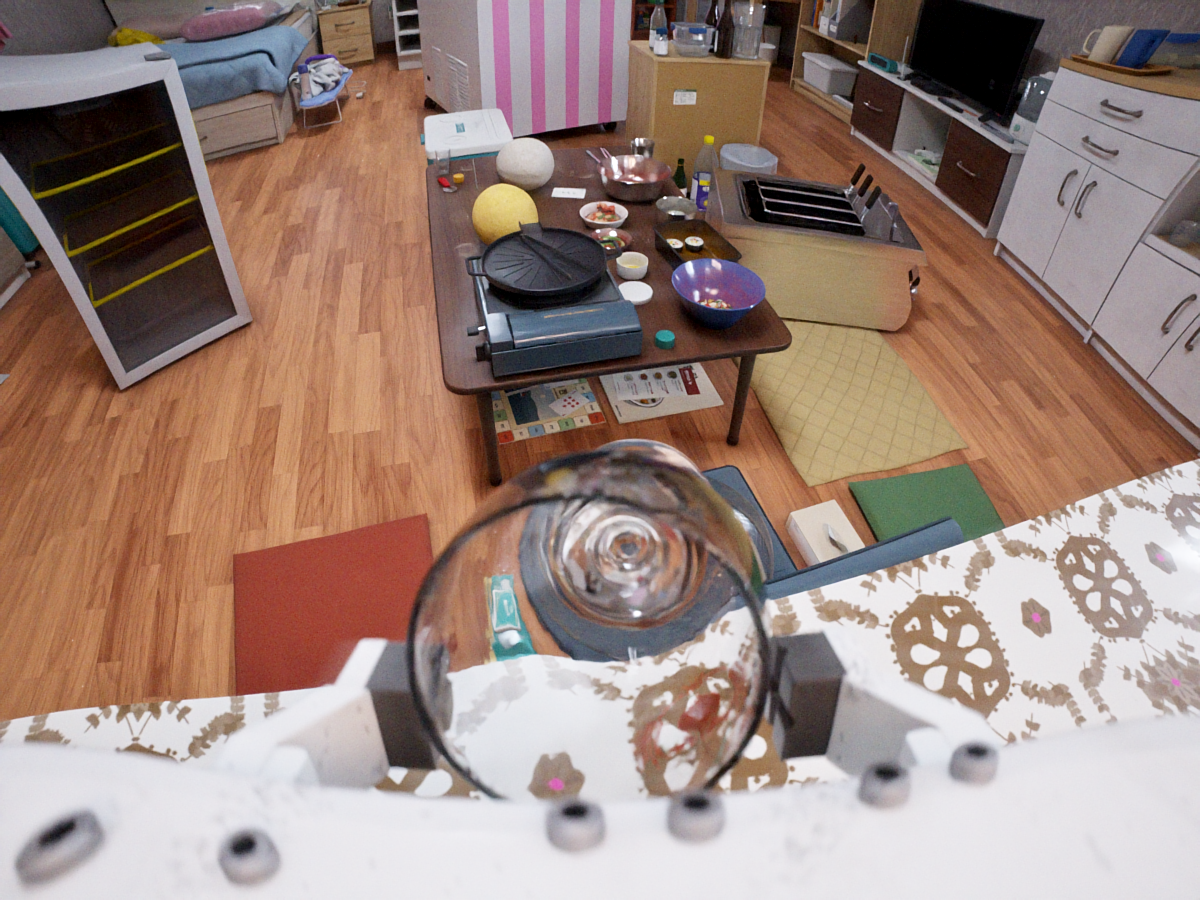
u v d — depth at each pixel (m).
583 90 2.653
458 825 0.059
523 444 1.516
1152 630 0.411
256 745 0.078
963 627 0.426
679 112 2.146
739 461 1.493
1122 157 1.592
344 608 1.145
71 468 1.421
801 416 1.596
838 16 3.097
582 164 1.857
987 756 0.058
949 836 0.051
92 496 1.360
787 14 3.999
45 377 1.686
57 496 1.353
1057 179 1.856
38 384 1.662
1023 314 2.014
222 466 1.446
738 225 1.663
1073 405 1.680
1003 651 0.409
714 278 1.337
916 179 2.787
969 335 1.890
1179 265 1.499
